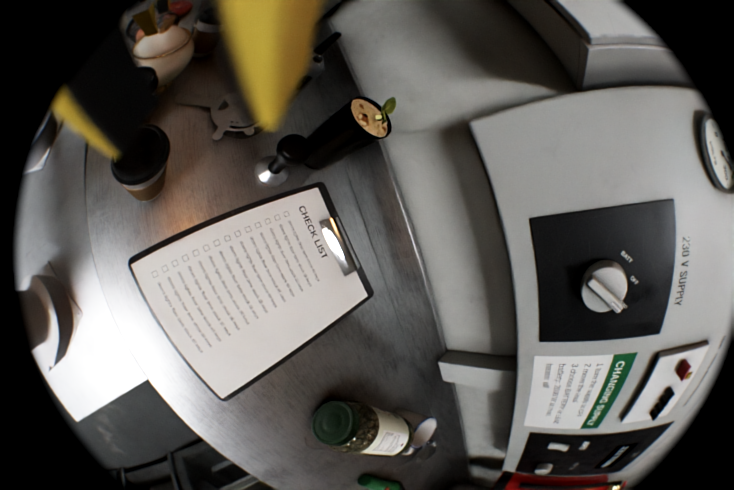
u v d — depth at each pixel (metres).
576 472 0.160
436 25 0.205
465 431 0.480
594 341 0.163
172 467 0.334
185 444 0.548
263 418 0.244
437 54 0.234
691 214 0.059
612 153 0.111
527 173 0.173
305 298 0.328
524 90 0.193
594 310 0.147
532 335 0.215
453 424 0.480
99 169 0.119
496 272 0.313
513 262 0.211
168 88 0.174
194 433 0.625
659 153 0.072
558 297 0.185
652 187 0.091
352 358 0.375
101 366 0.130
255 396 0.248
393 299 0.451
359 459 0.338
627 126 0.088
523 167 0.173
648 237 0.105
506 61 0.185
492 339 0.349
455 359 0.382
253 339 0.264
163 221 0.200
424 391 0.500
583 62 0.082
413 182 0.351
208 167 0.243
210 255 0.240
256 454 0.212
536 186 0.172
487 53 0.193
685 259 0.072
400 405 0.442
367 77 0.320
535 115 0.145
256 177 0.293
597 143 0.117
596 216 0.140
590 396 0.166
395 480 0.393
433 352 0.432
